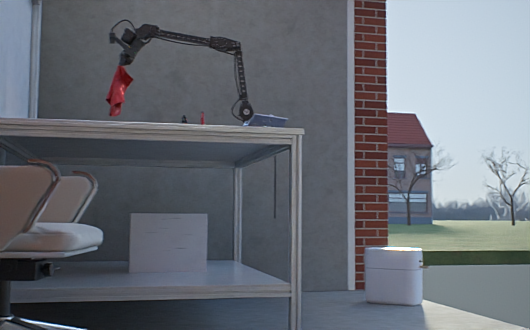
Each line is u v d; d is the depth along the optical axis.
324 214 4.579
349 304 3.869
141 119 4.339
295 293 2.754
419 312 3.561
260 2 4.593
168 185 4.346
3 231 1.820
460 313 3.534
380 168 4.702
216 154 3.718
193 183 4.385
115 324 3.106
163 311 3.538
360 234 4.628
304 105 4.608
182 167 4.156
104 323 3.133
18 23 3.505
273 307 3.721
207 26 4.492
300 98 4.605
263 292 2.723
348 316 3.402
